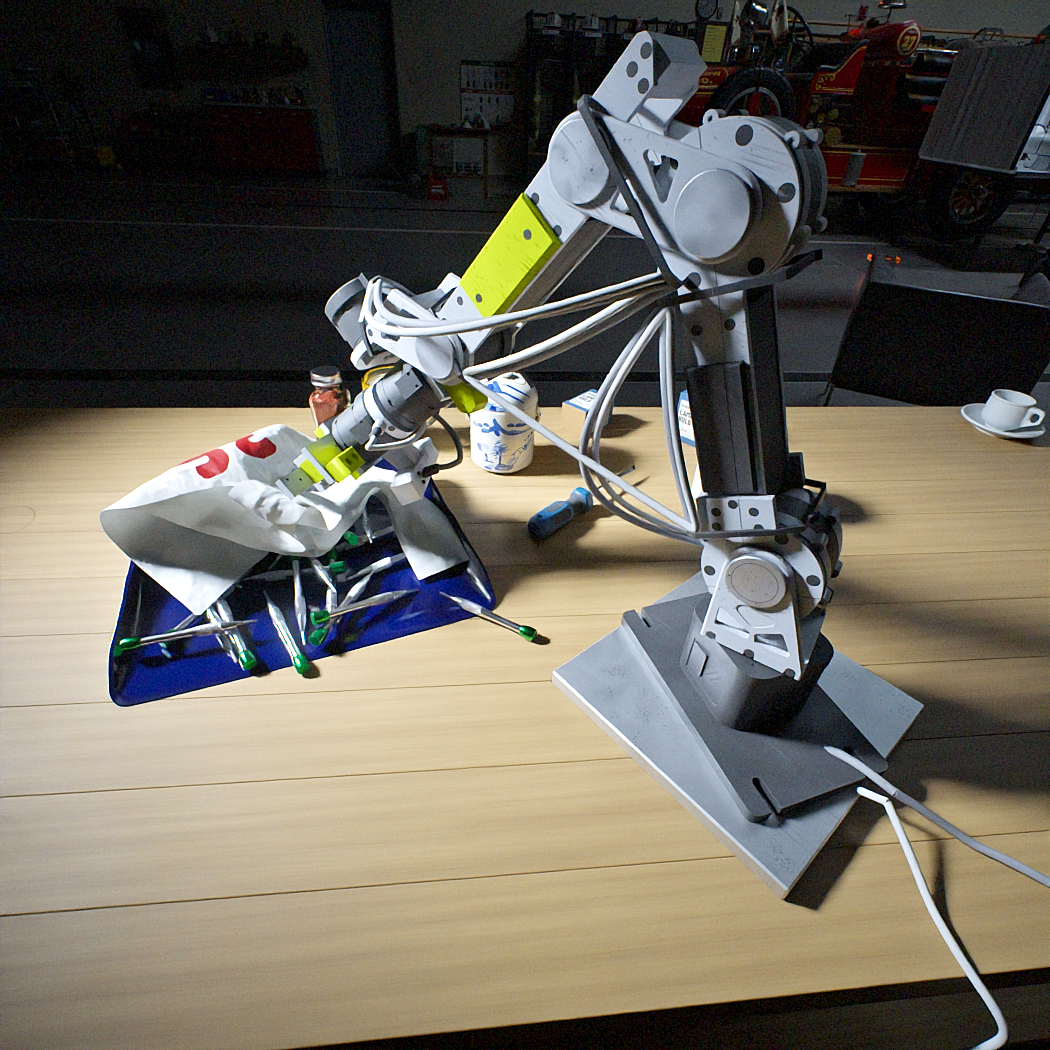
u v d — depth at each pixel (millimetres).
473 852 405
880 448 906
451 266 5093
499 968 352
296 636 548
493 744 472
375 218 6664
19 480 738
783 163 284
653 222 325
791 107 6115
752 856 396
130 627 528
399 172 9492
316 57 8411
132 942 355
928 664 560
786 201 291
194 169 9077
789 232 296
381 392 543
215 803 424
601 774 455
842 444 911
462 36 8422
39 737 460
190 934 359
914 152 6758
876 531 730
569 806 434
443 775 449
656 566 658
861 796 450
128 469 769
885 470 852
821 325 4207
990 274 5730
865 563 678
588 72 8807
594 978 351
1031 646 584
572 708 503
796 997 352
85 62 8213
